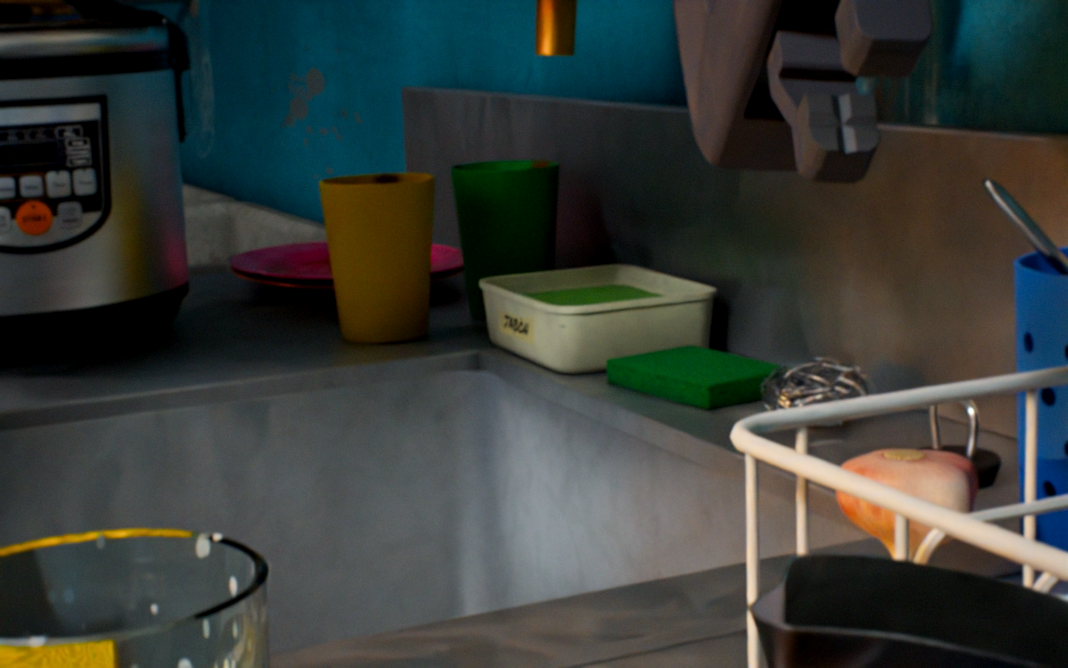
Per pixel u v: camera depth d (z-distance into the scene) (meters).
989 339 0.914
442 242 1.588
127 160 1.212
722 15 0.497
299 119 2.001
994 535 0.394
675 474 0.957
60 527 1.089
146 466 1.106
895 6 0.396
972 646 0.362
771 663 0.299
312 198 1.991
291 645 1.168
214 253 2.161
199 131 2.410
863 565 0.354
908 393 0.533
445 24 1.582
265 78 2.102
